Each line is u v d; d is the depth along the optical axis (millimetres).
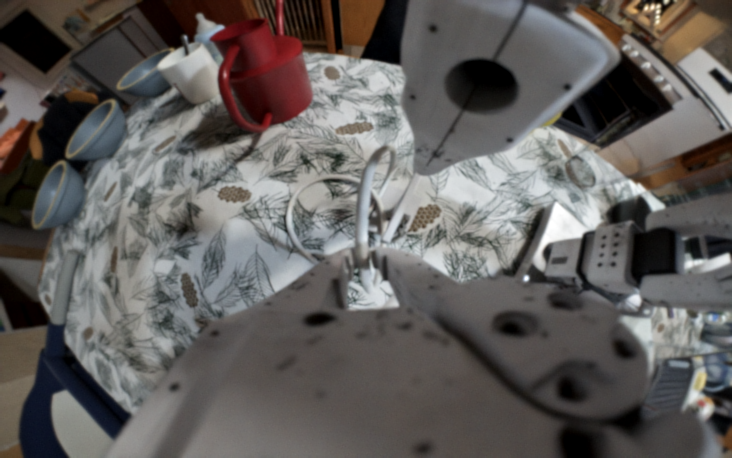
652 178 1142
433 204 207
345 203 206
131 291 174
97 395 117
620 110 887
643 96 644
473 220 202
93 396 108
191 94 223
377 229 192
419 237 197
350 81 254
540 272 168
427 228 200
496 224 201
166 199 207
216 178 214
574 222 182
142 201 206
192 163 219
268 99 186
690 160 1125
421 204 207
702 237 120
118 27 409
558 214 184
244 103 191
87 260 180
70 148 166
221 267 187
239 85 158
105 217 200
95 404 99
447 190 211
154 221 199
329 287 55
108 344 149
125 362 146
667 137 504
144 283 178
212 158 221
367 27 1025
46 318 344
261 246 194
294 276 187
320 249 194
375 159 99
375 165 97
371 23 983
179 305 174
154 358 154
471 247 195
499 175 217
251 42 116
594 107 1008
